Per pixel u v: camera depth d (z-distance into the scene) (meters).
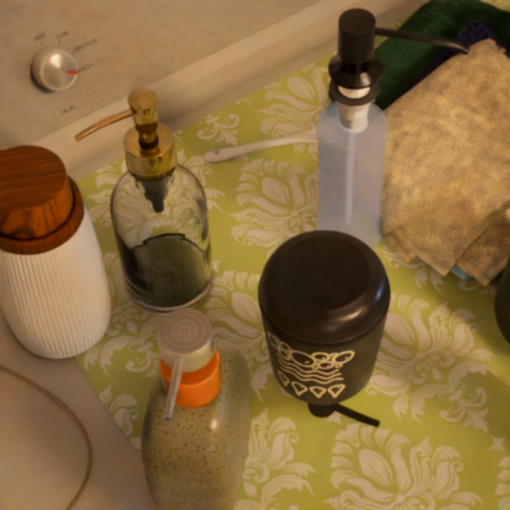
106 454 0.914
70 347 0.945
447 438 0.911
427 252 0.978
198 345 0.741
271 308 0.790
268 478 0.898
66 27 1.020
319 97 1.111
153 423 0.787
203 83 1.095
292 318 0.781
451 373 0.943
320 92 1.114
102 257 0.928
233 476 0.815
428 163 0.979
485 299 0.980
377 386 0.938
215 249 1.018
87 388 0.947
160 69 1.068
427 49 1.091
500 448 0.904
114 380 0.950
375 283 0.790
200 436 0.781
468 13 1.107
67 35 1.022
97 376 0.952
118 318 0.982
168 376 0.769
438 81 0.998
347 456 0.906
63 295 0.893
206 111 1.108
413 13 1.126
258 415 0.928
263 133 1.088
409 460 0.902
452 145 0.977
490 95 0.980
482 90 0.983
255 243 1.020
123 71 1.053
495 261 0.967
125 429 0.925
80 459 0.913
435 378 0.941
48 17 1.010
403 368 0.947
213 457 0.785
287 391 0.863
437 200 0.969
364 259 0.799
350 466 0.901
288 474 0.899
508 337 0.934
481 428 0.915
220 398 0.789
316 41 1.145
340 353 0.795
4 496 0.898
